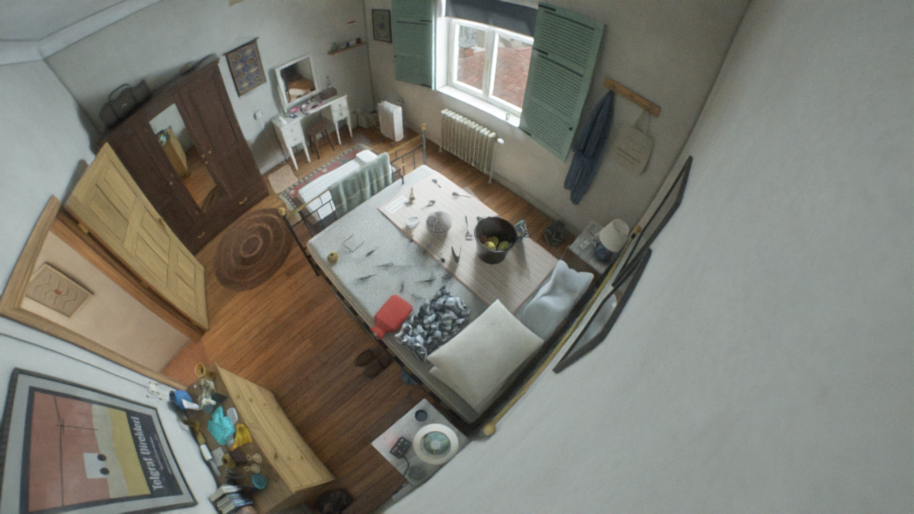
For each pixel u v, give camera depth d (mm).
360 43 3380
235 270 2860
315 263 2567
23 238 432
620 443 221
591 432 311
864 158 56
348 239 2440
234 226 3215
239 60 2353
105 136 1242
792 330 86
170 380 1274
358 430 2096
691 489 88
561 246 3138
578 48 1729
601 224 2840
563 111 2245
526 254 2395
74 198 798
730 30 823
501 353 1689
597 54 1639
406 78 3379
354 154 3919
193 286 2427
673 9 1026
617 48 1583
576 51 1762
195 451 1036
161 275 1823
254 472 1112
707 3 820
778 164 173
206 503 776
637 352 385
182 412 1192
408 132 4213
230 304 2634
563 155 2529
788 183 144
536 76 2243
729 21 790
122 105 1288
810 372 59
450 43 2873
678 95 1455
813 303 76
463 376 1633
